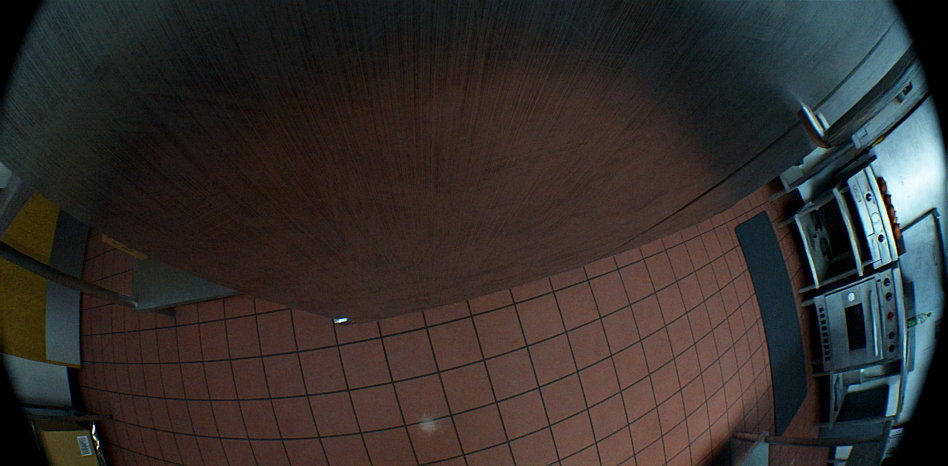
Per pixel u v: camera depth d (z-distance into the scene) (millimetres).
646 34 84
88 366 498
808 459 641
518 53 87
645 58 97
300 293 294
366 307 490
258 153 92
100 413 427
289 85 72
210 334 782
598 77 106
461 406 833
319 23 58
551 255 489
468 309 955
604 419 846
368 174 131
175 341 733
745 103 144
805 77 112
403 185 150
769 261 1199
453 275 411
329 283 285
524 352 920
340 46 67
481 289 657
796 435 757
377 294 402
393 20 65
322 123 92
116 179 61
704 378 921
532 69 96
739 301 1081
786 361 960
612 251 770
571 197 238
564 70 99
